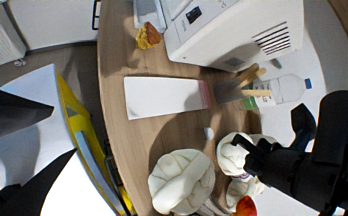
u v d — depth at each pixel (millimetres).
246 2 87
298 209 234
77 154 164
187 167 152
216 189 285
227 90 301
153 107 204
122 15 201
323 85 185
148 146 202
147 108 198
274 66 329
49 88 144
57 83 163
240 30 142
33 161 109
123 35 200
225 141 267
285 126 330
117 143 174
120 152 174
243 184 270
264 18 106
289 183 72
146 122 206
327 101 55
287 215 273
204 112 291
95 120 869
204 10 133
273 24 115
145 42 183
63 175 139
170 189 131
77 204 139
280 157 104
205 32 150
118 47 192
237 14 107
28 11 213
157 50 240
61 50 718
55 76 155
